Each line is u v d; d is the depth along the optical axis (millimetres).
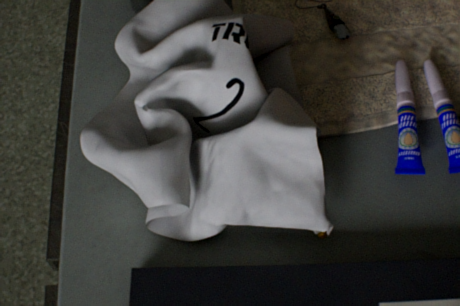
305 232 482
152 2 541
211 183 455
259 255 476
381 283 441
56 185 557
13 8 1586
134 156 455
